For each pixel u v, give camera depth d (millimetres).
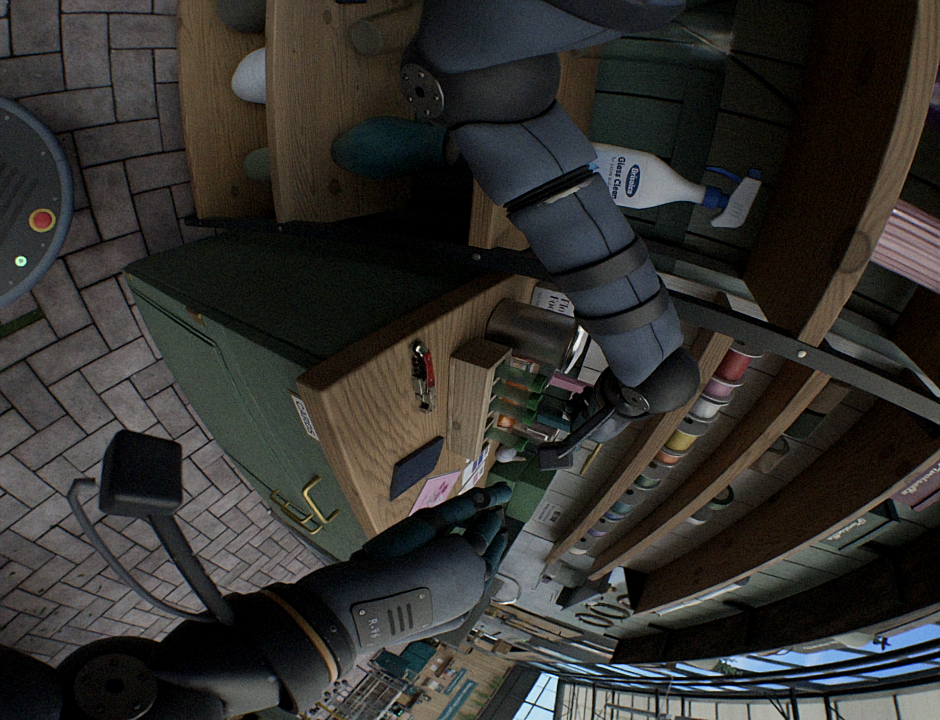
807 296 245
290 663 80
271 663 76
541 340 427
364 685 5069
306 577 131
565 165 145
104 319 604
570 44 79
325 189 537
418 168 476
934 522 436
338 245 585
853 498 408
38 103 233
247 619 88
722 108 360
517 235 418
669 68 355
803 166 276
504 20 67
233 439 697
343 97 444
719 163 424
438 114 132
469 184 676
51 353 497
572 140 143
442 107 125
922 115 83
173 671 54
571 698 6650
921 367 287
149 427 817
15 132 183
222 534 1200
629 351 207
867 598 525
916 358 302
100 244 523
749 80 305
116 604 720
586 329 219
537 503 887
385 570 142
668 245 535
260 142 649
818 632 613
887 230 201
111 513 64
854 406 482
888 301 369
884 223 152
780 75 272
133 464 69
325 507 594
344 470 318
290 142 424
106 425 680
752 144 373
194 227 727
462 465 642
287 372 300
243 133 597
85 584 615
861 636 553
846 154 176
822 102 207
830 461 529
